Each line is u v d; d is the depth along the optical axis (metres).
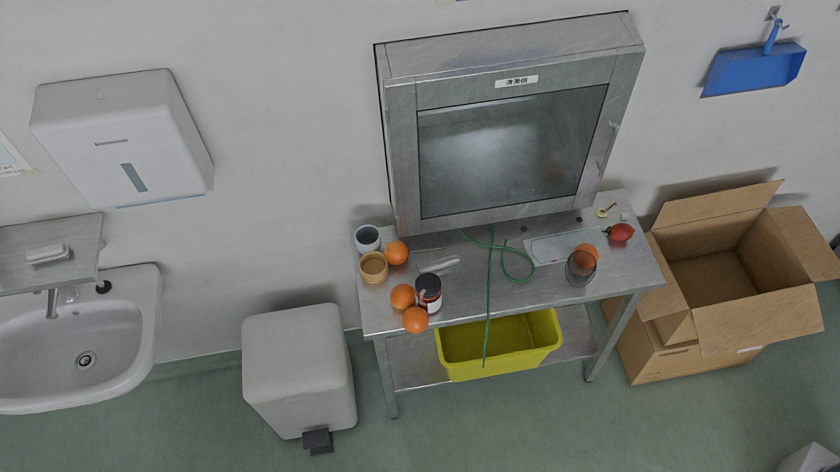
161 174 1.485
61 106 1.335
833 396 2.563
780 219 2.269
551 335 2.268
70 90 1.362
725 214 2.271
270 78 1.478
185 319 2.325
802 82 1.849
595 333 2.733
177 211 1.812
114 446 2.492
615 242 1.929
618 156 1.984
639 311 2.098
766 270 2.349
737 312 2.078
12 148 1.507
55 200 1.683
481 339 2.485
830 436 2.474
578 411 2.544
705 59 1.694
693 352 2.384
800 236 2.235
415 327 1.721
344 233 2.056
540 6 1.450
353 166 1.791
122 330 1.999
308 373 2.067
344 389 2.124
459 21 1.443
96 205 1.532
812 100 1.929
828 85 1.883
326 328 2.157
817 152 2.177
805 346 2.686
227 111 1.537
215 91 1.480
